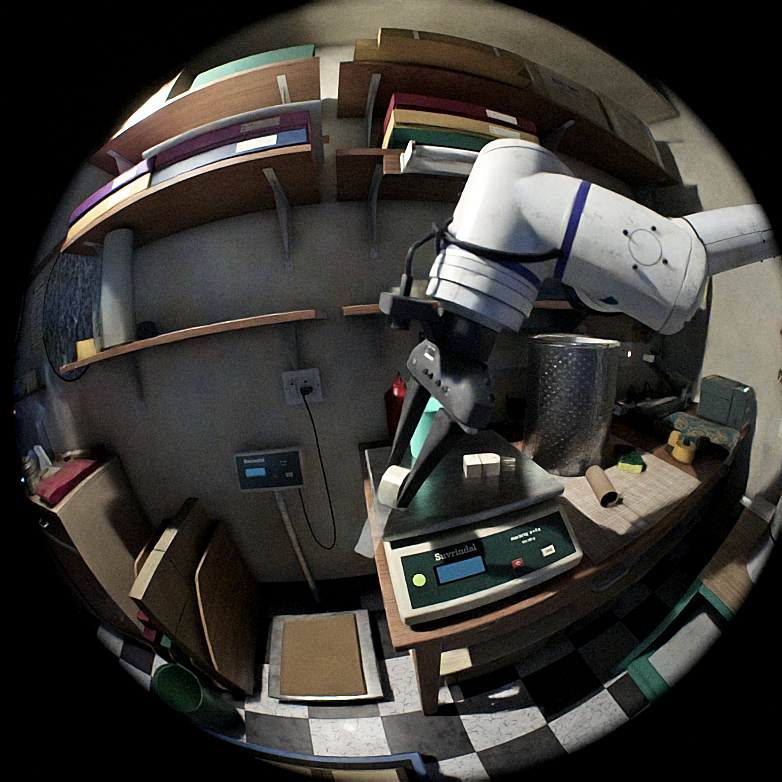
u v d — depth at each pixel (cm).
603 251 16.4
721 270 18.4
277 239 69.6
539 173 17.2
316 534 95.1
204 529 74.5
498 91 48.5
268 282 72.2
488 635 35.4
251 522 88.4
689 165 57.1
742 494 59.4
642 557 65.8
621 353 101.2
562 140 69.1
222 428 78.8
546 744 25.2
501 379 95.6
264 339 75.9
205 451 79.0
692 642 25.8
